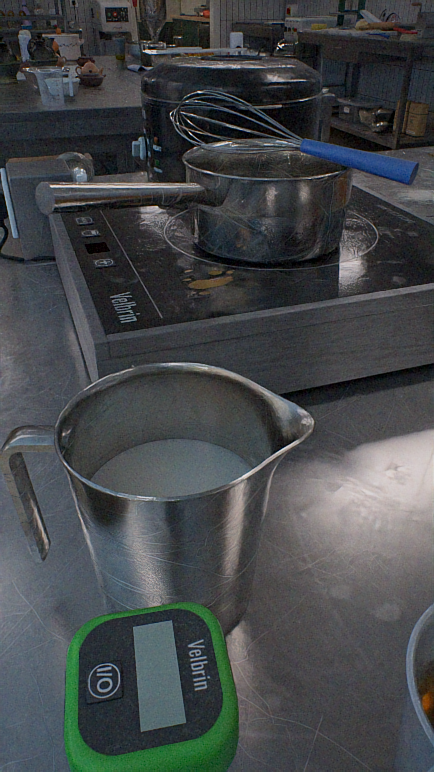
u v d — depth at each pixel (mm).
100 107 2160
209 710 185
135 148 1145
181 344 510
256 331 528
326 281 584
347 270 607
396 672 352
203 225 625
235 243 609
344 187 604
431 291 571
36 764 311
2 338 699
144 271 607
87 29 6733
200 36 8522
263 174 736
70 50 3663
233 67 1005
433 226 721
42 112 2105
